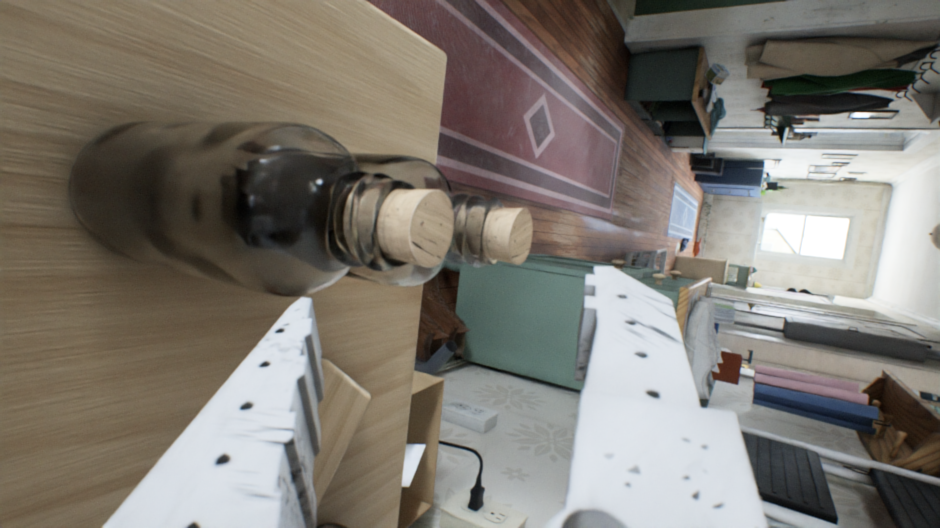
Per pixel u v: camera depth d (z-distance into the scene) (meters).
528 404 1.345
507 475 0.947
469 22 1.653
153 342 0.157
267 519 0.058
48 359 0.134
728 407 1.520
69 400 0.140
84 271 0.139
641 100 3.350
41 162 0.127
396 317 0.264
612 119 3.223
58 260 0.133
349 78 0.212
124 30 0.139
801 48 2.857
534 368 1.525
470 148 1.773
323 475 0.220
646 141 4.183
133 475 0.158
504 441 1.095
